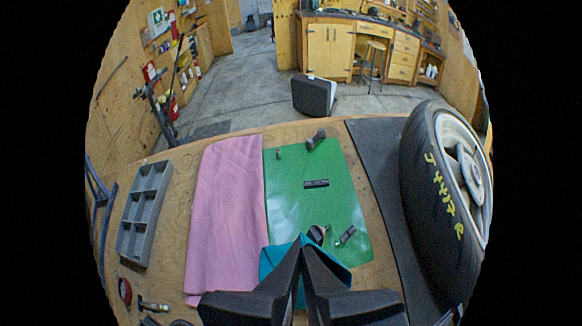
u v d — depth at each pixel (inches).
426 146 8.39
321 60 83.69
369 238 10.49
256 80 104.59
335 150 15.19
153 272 9.43
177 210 12.73
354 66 97.51
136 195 13.25
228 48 149.59
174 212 12.62
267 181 13.79
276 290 2.57
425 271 8.08
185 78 100.56
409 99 86.22
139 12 40.71
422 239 7.83
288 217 11.90
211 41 142.93
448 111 11.10
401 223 10.45
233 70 121.58
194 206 12.04
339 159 14.55
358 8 82.08
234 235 10.84
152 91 49.86
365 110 78.46
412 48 75.37
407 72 87.48
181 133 80.56
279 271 3.09
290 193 13.00
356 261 9.74
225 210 11.82
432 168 7.52
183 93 93.43
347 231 10.70
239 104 88.86
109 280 7.16
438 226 6.48
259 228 10.58
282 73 107.39
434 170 7.36
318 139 15.37
